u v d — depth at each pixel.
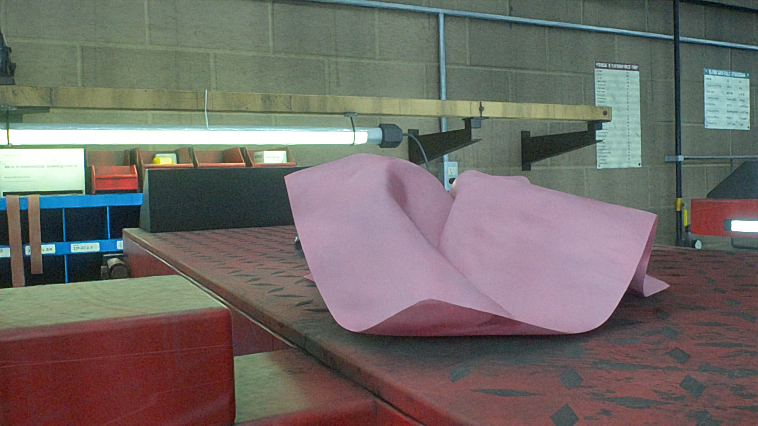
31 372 0.220
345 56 2.387
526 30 2.755
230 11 2.194
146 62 2.077
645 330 0.341
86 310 0.250
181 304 0.258
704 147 3.279
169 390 0.241
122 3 2.040
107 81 2.026
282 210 1.279
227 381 0.251
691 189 3.242
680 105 3.109
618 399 0.235
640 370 0.271
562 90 2.850
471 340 0.331
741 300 0.412
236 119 2.212
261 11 2.242
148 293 0.287
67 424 0.226
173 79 2.116
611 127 2.984
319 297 0.468
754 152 3.462
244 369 0.334
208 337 0.247
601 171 2.964
